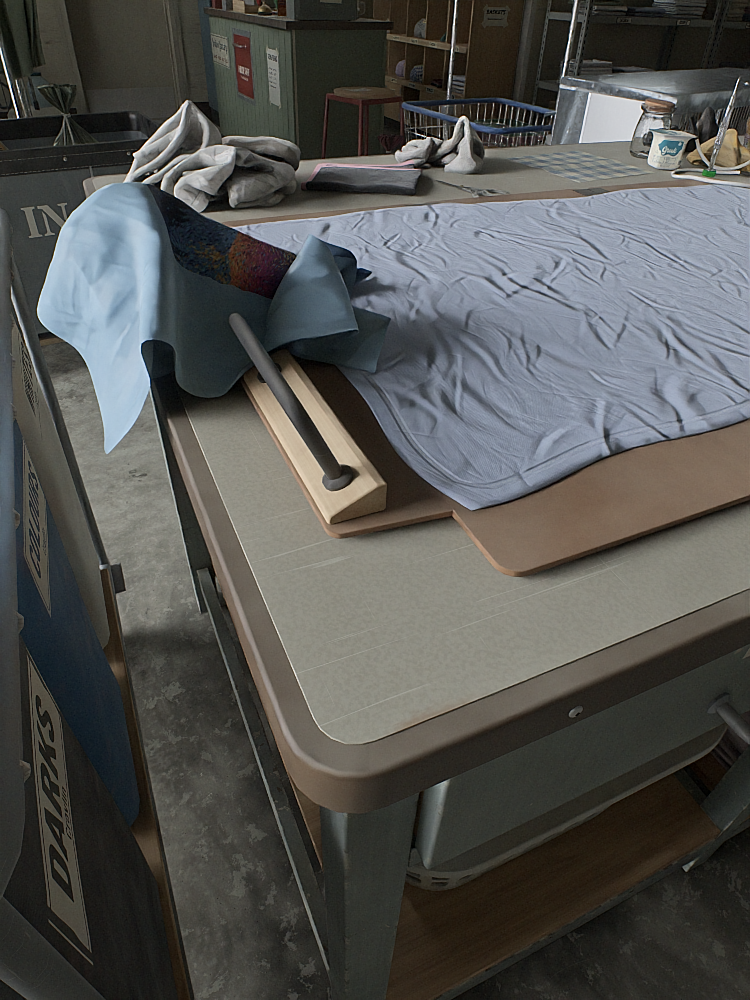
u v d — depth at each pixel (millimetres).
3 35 2818
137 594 1422
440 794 322
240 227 680
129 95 5716
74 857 430
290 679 260
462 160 930
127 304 404
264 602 291
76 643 701
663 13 4713
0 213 807
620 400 422
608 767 407
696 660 297
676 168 1002
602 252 653
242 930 925
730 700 433
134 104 5773
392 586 300
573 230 708
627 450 379
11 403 470
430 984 758
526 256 636
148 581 1453
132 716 972
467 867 622
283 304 425
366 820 338
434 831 349
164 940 702
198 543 1263
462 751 247
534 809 396
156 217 383
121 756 794
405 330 495
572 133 1629
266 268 456
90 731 688
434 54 5087
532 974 892
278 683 258
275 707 251
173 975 696
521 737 264
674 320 526
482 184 894
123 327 410
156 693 1229
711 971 897
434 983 759
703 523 341
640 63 5057
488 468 359
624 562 317
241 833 1032
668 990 879
